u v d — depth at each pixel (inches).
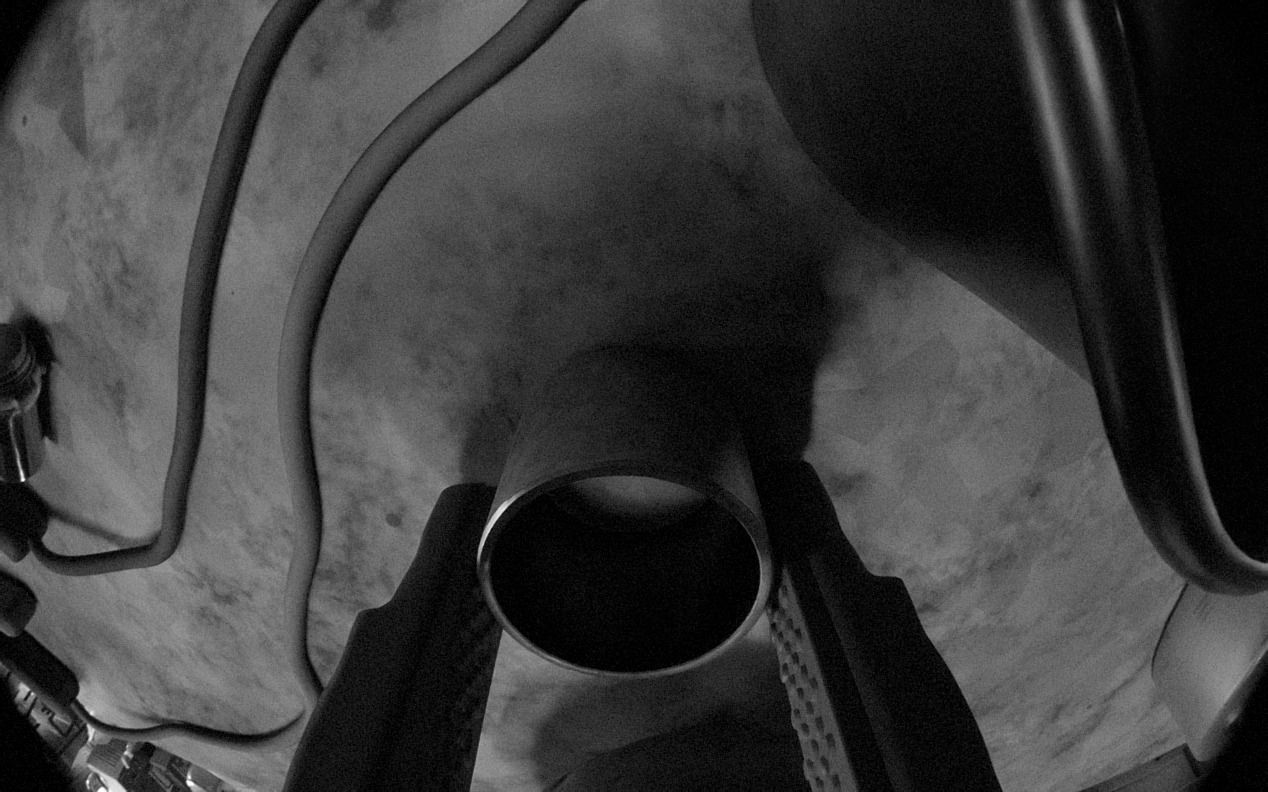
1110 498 4.65
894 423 4.30
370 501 4.62
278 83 3.32
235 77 3.27
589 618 3.78
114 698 6.75
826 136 2.57
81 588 5.52
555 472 2.86
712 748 4.54
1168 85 2.68
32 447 4.00
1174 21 2.34
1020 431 4.34
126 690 6.51
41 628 6.23
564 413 3.39
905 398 4.22
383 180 3.48
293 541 4.84
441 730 2.27
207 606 5.32
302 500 4.37
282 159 3.54
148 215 3.63
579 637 3.60
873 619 2.56
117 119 3.28
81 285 3.84
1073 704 6.15
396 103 3.42
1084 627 5.42
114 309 3.94
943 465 4.45
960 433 4.34
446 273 3.88
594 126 3.51
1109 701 6.28
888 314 3.97
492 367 4.15
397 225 3.75
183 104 3.31
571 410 3.39
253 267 3.84
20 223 3.54
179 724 6.53
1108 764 7.41
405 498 4.60
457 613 2.88
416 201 3.69
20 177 3.35
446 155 3.57
